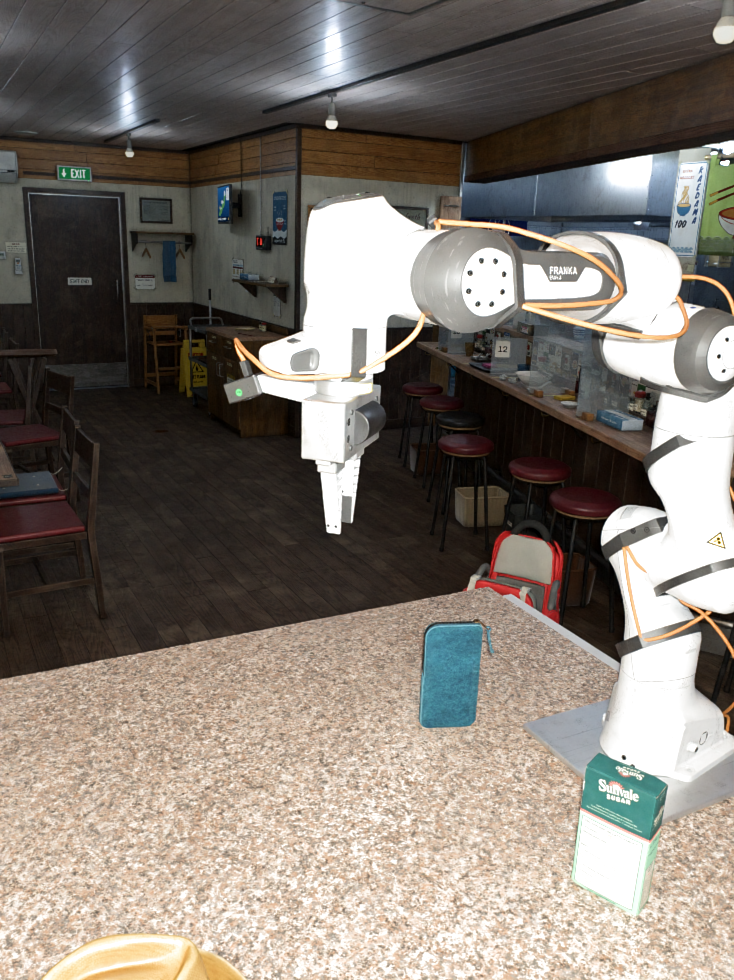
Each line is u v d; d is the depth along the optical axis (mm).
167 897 988
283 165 6568
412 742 1314
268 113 5654
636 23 3141
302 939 935
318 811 1147
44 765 1224
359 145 6536
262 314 7325
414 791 1196
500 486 5602
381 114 5657
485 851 1082
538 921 972
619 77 4144
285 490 5520
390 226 827
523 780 1229
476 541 4699
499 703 1435
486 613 1783
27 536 3341
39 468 5772
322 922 960
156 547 4439
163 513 4981
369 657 1578
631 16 3049
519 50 3656
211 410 7462
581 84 4360
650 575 1185
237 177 7459
